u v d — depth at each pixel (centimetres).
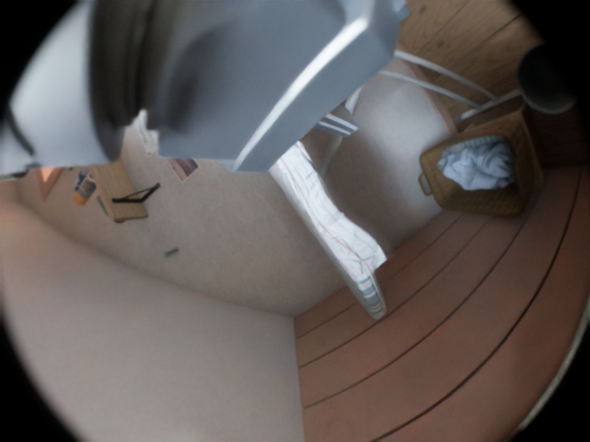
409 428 14.9
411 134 61.3
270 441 19.5
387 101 59.4
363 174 61.5
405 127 60.8
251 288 62.6
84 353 19.1
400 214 63.9
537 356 9.5
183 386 25.3
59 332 18.5
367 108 59.2
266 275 62.5
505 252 28.5
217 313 54.0
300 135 8.1
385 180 62.3
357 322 44.3
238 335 47.1
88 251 52.2
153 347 31.1
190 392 24.7
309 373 36.7
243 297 62.8
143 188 56.2
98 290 37.8
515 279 21.7
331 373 33.6
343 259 22.9
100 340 24.5
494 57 27.9
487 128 30.7
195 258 60.2
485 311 22.6
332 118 9.2
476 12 21.5
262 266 62.1
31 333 12.6
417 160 62.4
